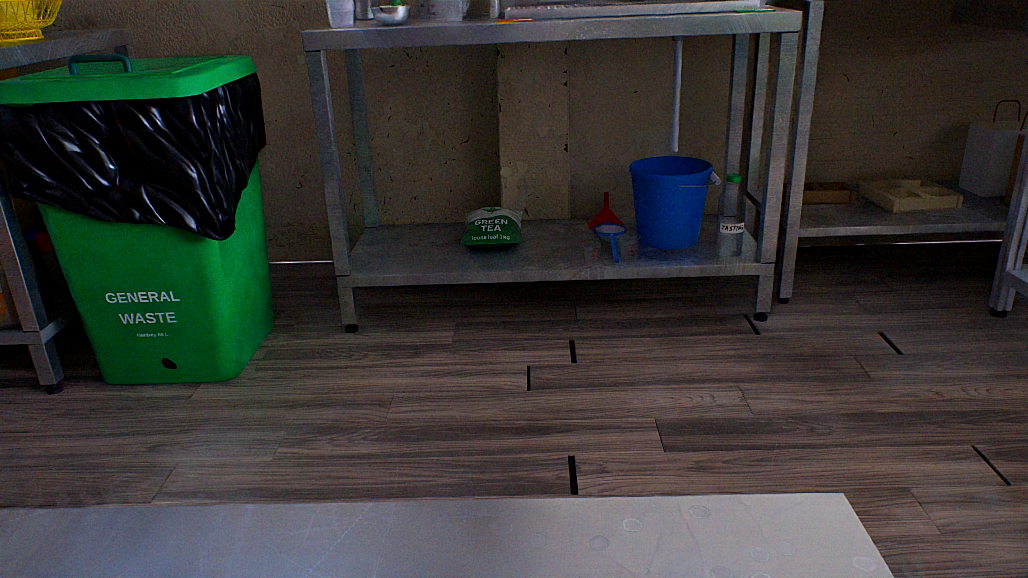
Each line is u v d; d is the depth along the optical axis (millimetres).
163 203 1692
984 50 2380
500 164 2425
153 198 1687
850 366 1861
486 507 189
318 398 1821
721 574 165
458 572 169
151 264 1771
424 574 169
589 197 2582
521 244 2259
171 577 171
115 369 1896
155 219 1705
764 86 2370
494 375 1889
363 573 170
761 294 2074
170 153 1643
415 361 1973
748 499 188
